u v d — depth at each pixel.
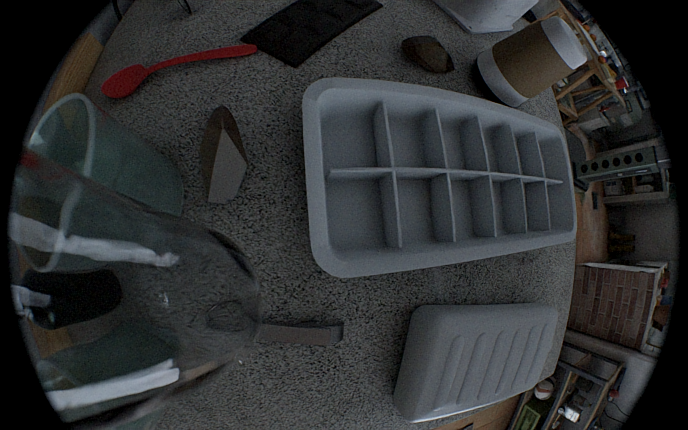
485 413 1.274
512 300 0.182
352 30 0.152
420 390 0.131
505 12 0.139
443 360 0.132
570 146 1.053
